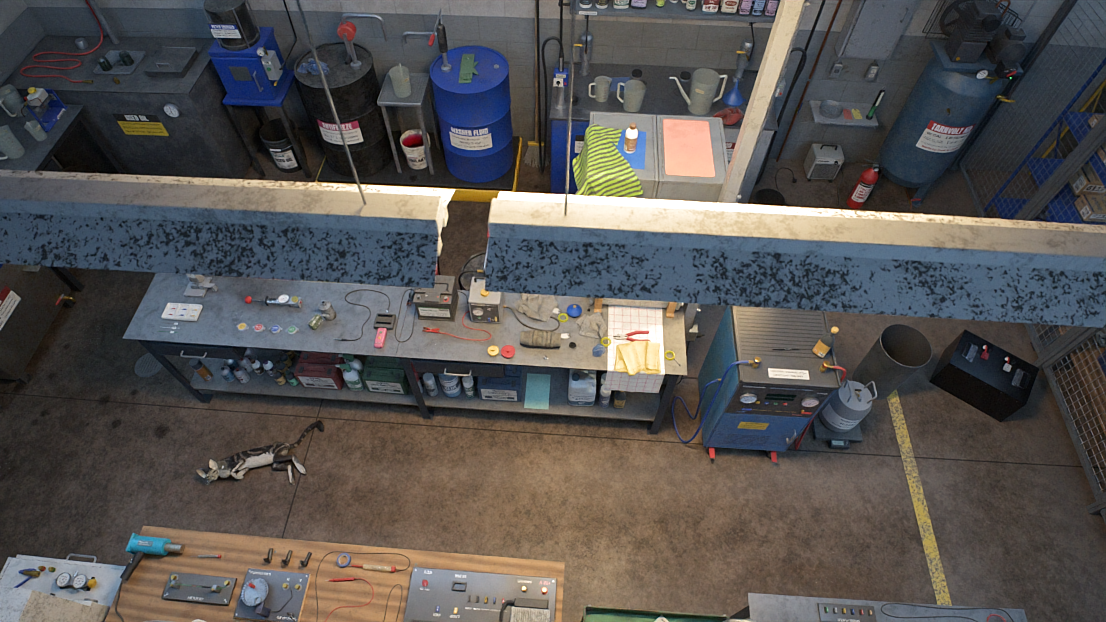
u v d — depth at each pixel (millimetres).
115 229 1283
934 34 4413
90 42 4832
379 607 2641
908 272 1208
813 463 3912
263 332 3446
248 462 3830
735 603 3460
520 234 1238
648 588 3509
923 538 3645
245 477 3882
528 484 3851
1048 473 3856
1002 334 4437
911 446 3968
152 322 3487
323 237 1263
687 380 4249
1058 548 3599
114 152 4987
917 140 4622
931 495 3789
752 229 1206
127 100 4535
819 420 4023
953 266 1206
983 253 1179
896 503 3764
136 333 3446
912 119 4583
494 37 4719
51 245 1283
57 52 4742
